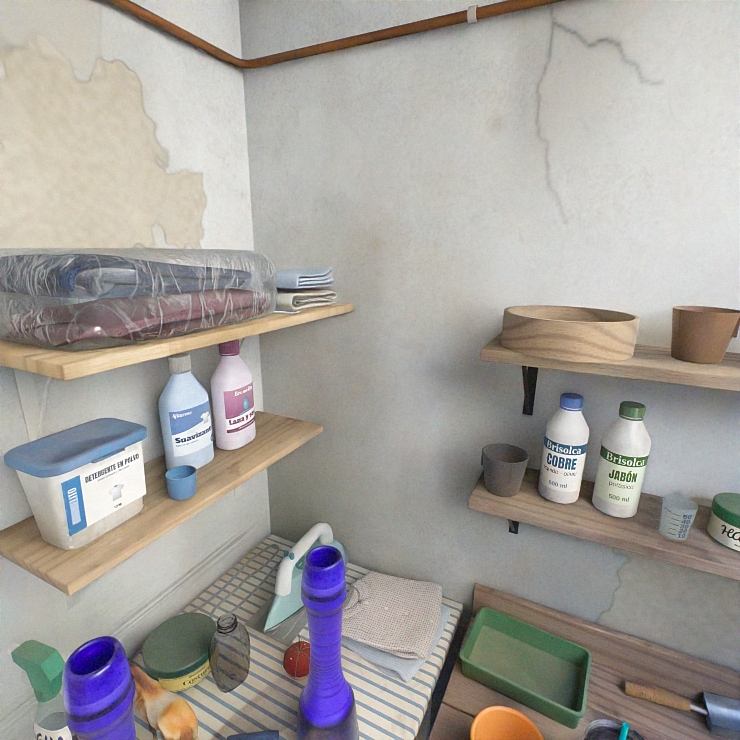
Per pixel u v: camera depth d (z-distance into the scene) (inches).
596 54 28.41
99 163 30.07
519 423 36.69
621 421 29.41
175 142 35.13
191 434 34.29
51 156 27.44
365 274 39.75
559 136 30.43
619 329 25.63
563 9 28.61
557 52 29.32
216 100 38.13
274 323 30.01
